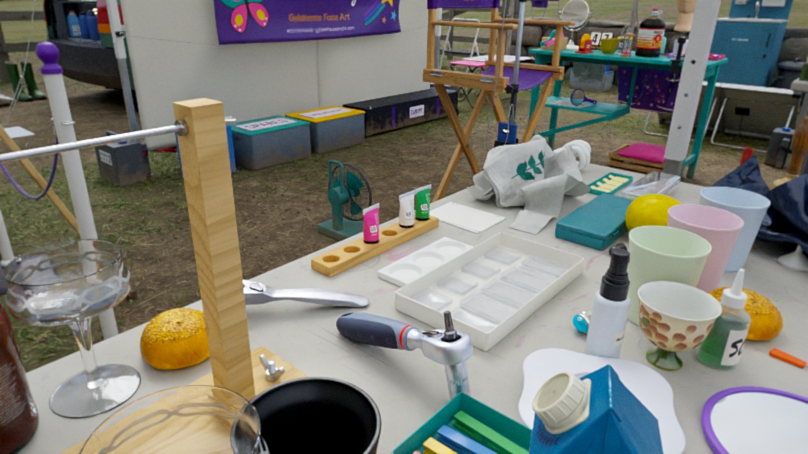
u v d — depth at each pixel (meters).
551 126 4.043
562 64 3.865
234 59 3.734
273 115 4.098
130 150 3.194
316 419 0.374
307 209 2.911
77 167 1.366
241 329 0.409
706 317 0.511
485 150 4.084
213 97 3.692
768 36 5.347
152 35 3.280
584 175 1.080
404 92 5.160
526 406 0.440
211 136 0.348
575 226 0.777
